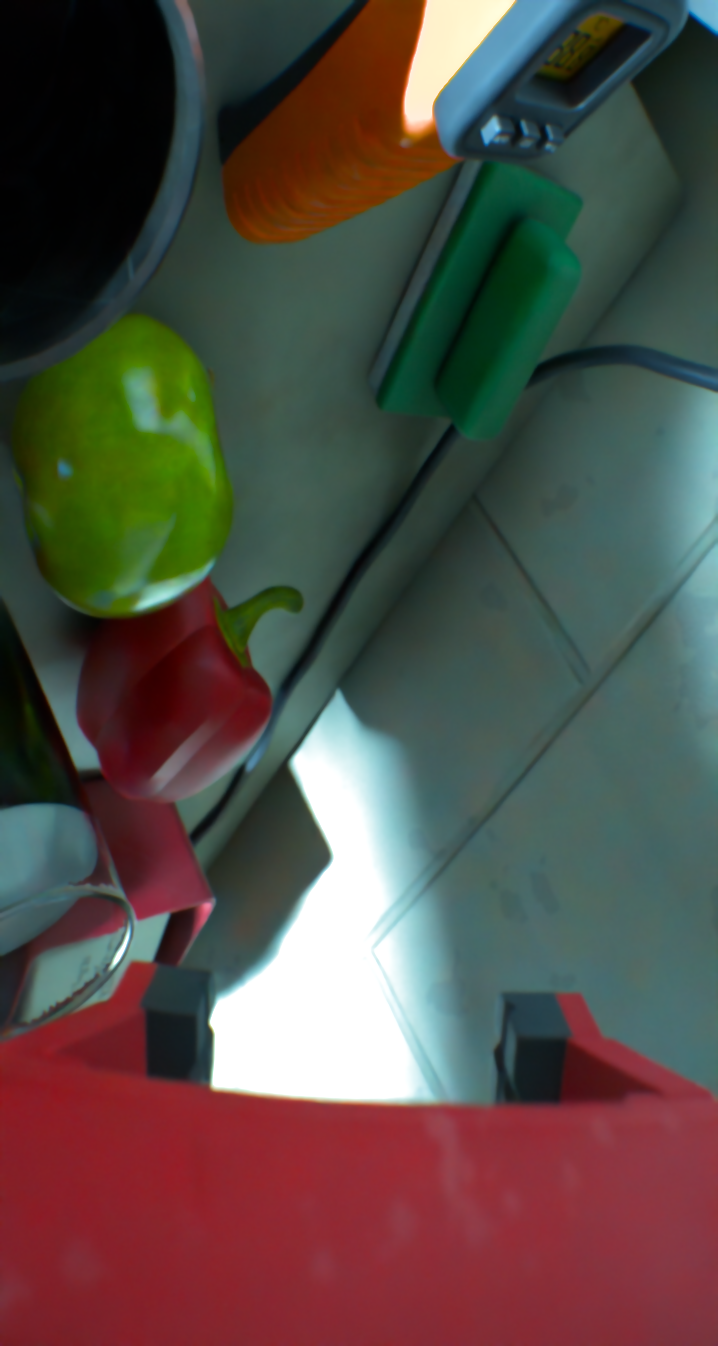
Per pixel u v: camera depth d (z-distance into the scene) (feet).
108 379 0.740
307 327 1.070
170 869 1.410
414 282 1.110
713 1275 0.209
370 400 1.241
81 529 0.751
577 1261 0.216
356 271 1.055
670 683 1.376
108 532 0.758
